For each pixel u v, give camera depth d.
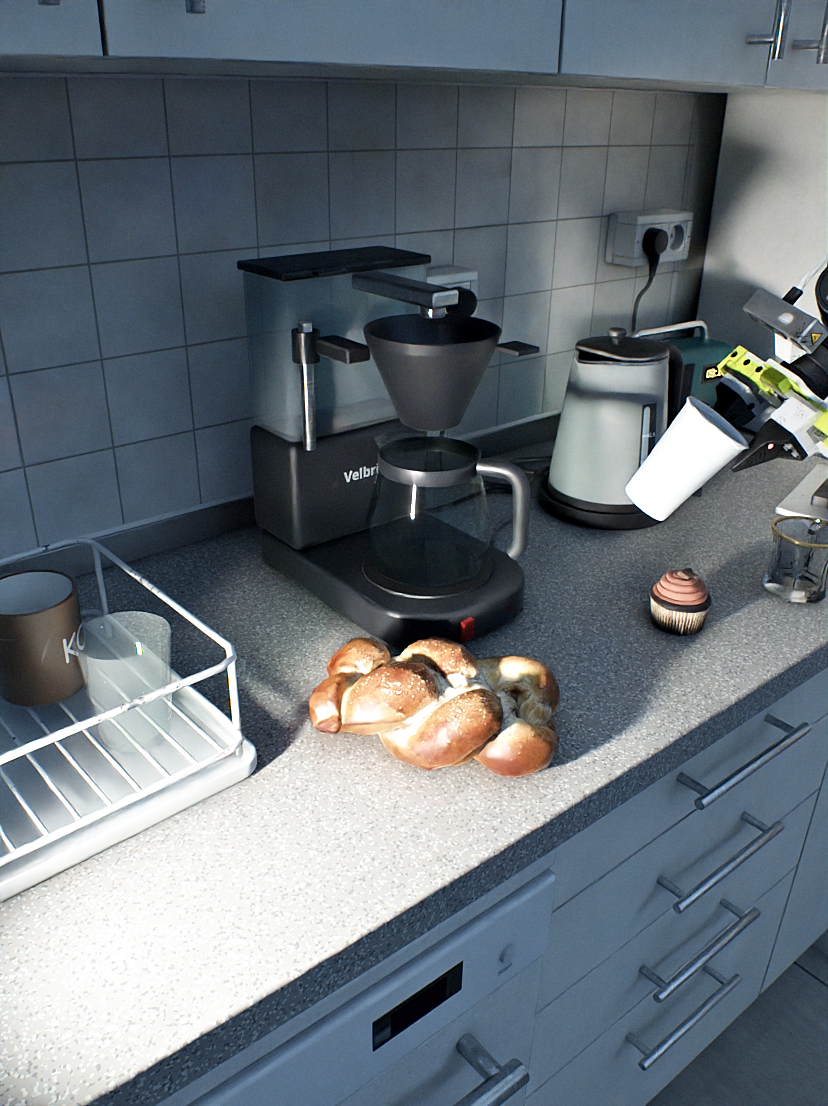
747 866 1.157
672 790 0.925
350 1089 0.681
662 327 1.395
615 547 1.134
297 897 0.630
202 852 0.667
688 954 1.138
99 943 0.592
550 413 1.469
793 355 0.864
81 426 0.988
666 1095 1.431
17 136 0.844
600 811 0.753
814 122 1.315
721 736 0.855
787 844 1.228
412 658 0.801
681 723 0.814
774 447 0.883
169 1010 0.549
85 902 0.622
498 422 1.402
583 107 1.278
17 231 0.875
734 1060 1.485
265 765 0.756
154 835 0.681
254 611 0.981
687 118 1.424
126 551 1.073
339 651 0.818
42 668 0.748
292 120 1.012
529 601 1.009
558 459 1.204
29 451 0.962
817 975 1.634
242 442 1.126
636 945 1.017
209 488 1.119
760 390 0.924
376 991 0.661
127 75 0.885
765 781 1.085
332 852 0.669
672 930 1.071
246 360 1.087
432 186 1.165
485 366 0.857
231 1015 0.548
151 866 0.653
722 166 1.447
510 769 0.733
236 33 0.622
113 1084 0.506
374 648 0.805
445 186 1.178
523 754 0.729
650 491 0.911
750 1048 1.504
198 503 1.117
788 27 0.996
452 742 0.718
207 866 0.655
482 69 0.762
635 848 0.919
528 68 0.791
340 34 0.670
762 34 0.946
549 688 0.777
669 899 1.029
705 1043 1.333
